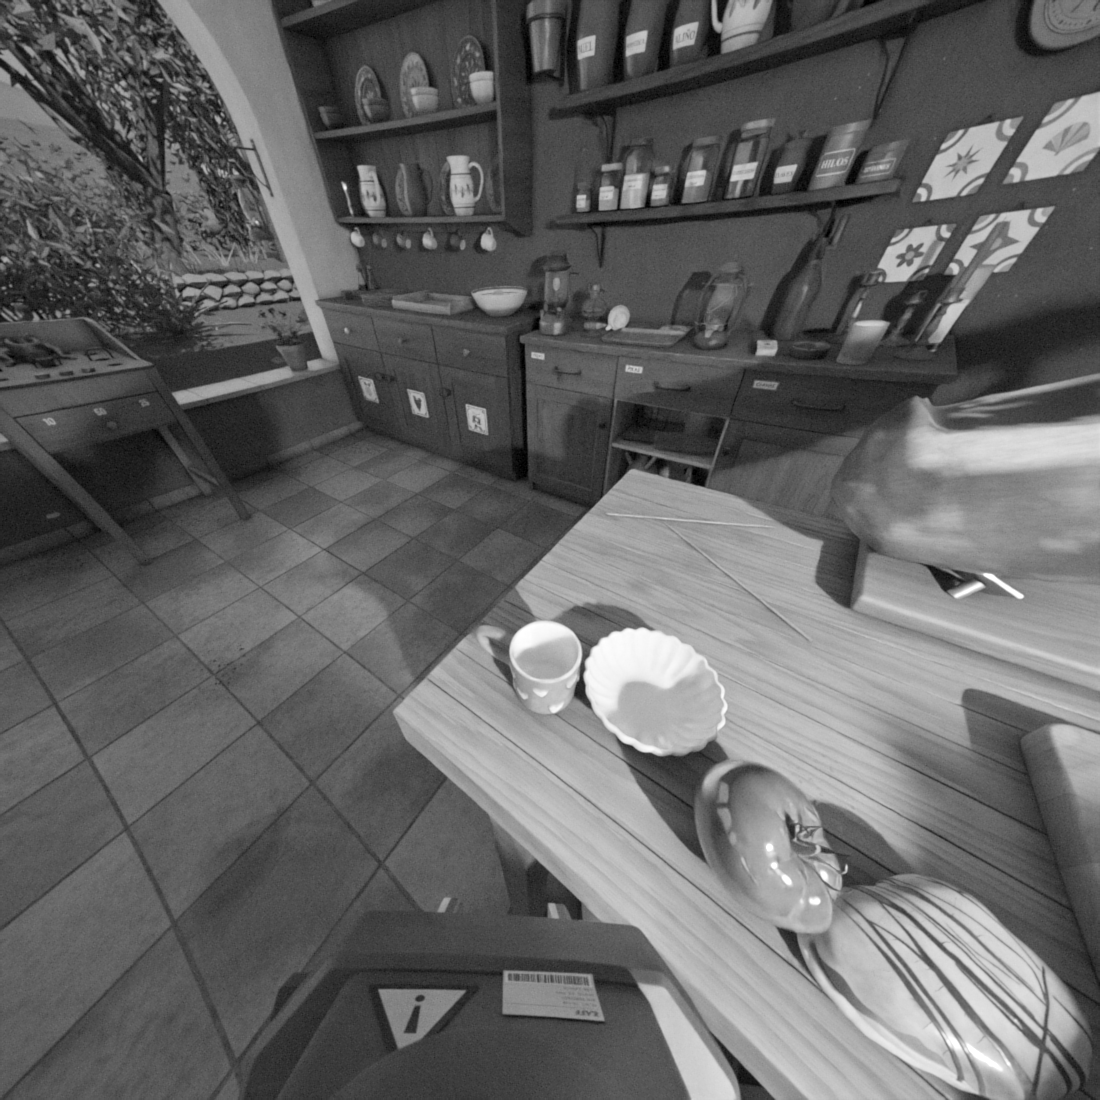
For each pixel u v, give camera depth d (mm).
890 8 1122
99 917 1022
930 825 322
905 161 1328
